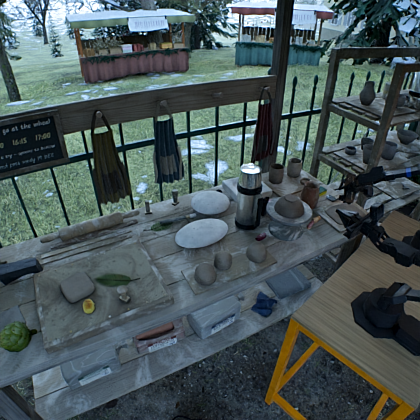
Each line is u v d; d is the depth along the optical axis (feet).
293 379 5.515
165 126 4.397
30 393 5.174
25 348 3.006
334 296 3.820
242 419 4.946
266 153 5.613
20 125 3.543
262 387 5.405
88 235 4.454
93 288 3.470
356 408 5.032
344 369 5.637
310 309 3.667
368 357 3.128
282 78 5.063
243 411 5.056
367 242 4.650
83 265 3.832
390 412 3.039
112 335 3.188
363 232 3.338
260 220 4.830
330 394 5.256
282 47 4.739
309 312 3.632
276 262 4.071
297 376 5.561
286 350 3.980
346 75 26.824
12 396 3.198
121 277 3.680
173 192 4.997
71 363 4.446
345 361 3.212
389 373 2.970
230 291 3.779
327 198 5.331
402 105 5.302
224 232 4.438
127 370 4.837
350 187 4.632
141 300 3.418
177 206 5.117
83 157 4.709
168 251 4.257
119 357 5.019
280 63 4.885
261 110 5.025
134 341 5.011
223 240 4.450
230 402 5.186
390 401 5.099
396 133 7.304
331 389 5.331
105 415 4.947
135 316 3.323
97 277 3.665
